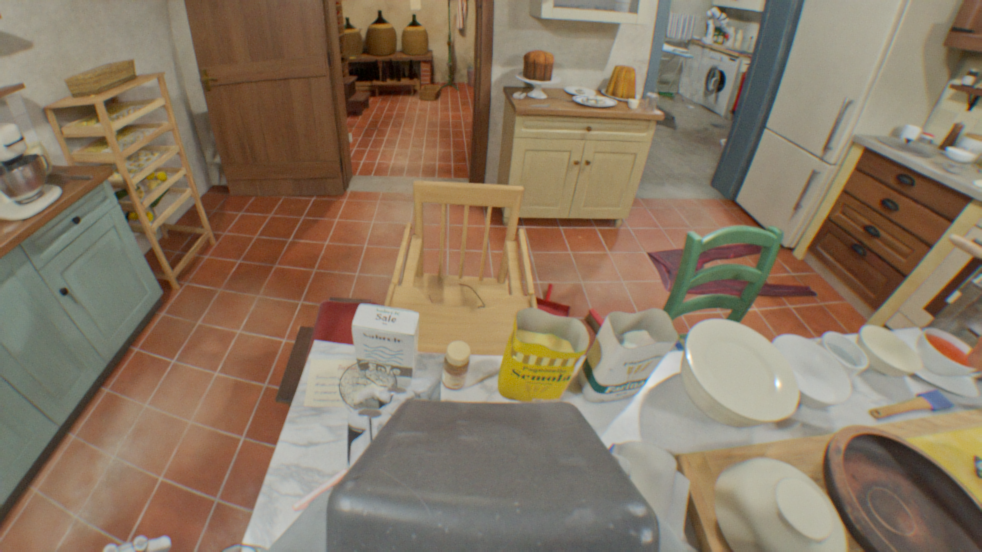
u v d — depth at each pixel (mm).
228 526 899
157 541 252
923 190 912
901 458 249
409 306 868
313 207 2684
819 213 1481
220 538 861
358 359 567
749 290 850
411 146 3527
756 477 290
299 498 419
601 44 2001
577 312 1630
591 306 1649
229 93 2458
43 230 1120
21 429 914
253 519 389
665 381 506
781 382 368
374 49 5075
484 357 622
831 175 1400
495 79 2248
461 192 1050
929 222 880
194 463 1089
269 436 1208
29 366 999
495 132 2422
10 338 942
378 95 5099
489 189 1025
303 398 572
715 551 262
